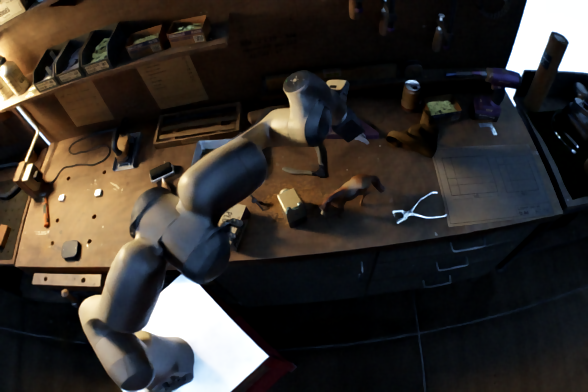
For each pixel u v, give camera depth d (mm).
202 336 1003
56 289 1113
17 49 981
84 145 1405
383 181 1115
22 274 1919
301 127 807
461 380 1466
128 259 562
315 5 1014
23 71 1075
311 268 1213
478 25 1049
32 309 1961
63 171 1346
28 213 1257
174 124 1338
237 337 991
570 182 1099
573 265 1634
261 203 1133
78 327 1873
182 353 922
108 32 1011
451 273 1450
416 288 1606
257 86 1303
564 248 1704
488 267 1457
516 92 1340
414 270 1340
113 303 578
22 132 1371
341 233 1043
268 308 1835
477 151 1122
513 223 968
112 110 1337
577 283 1570
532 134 1266
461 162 1109
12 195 1344
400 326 1683
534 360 1417
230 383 917
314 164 1183
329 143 1220
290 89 805
